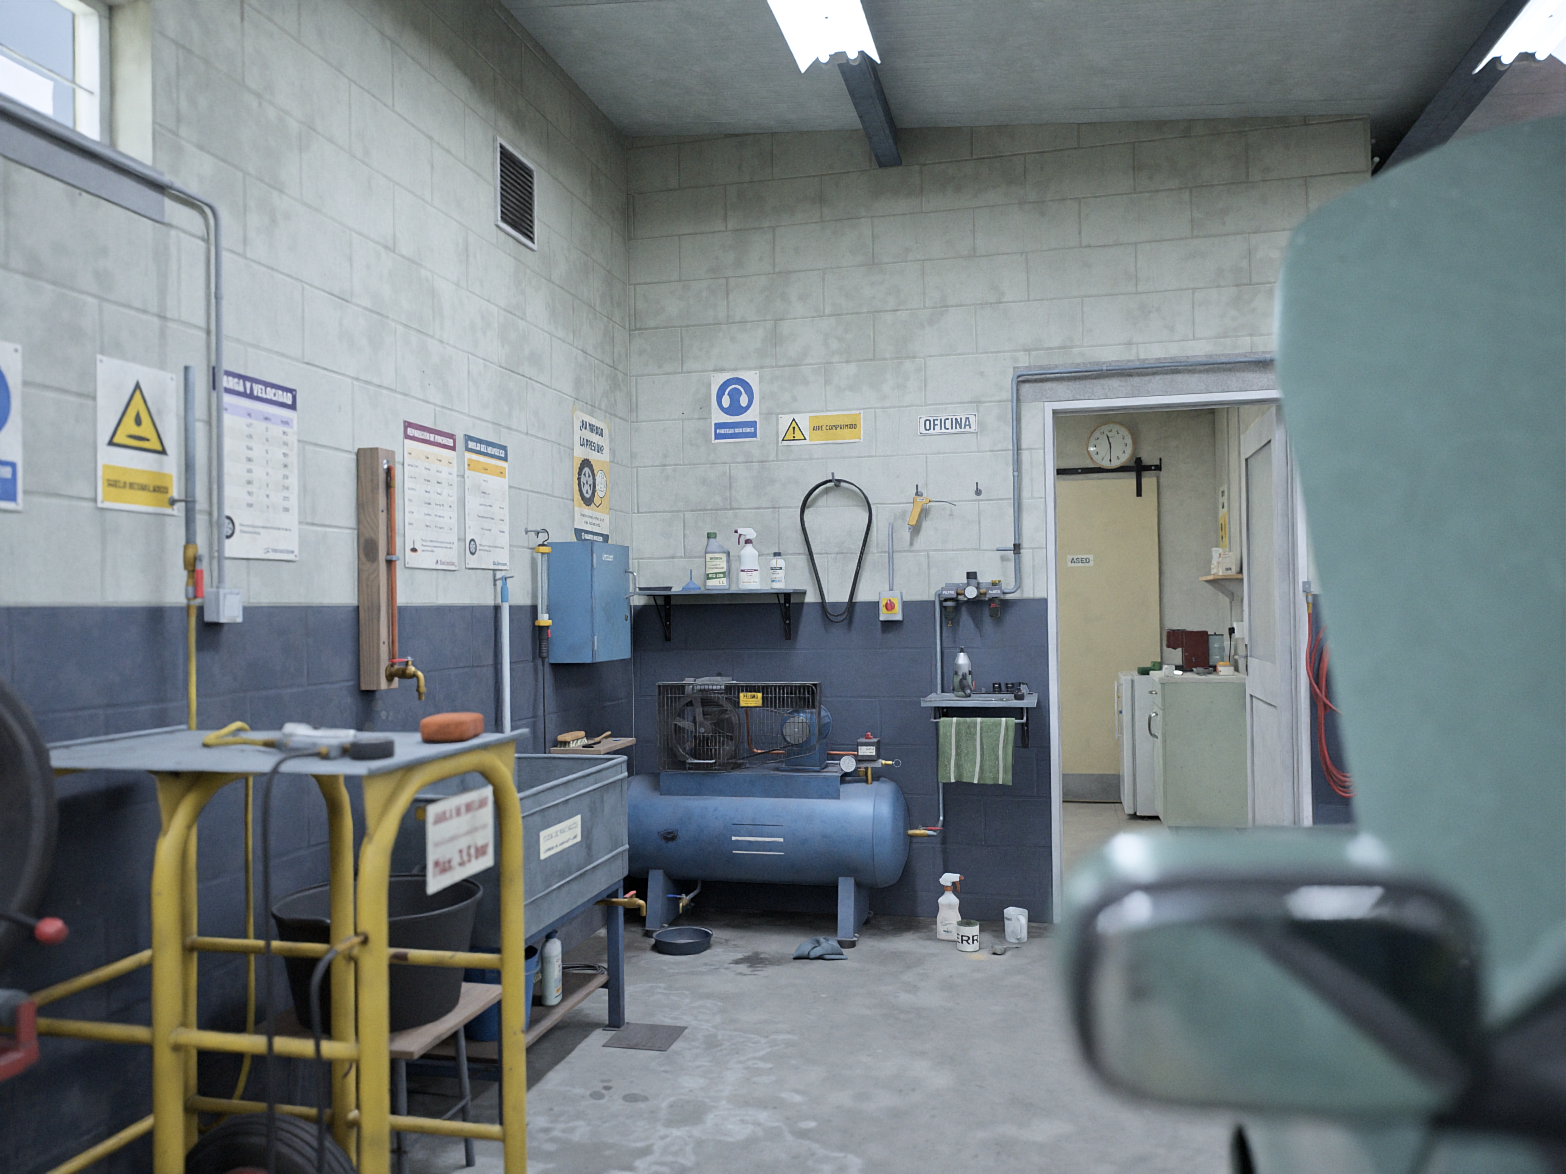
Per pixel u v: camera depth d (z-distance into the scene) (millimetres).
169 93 2475
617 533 4954
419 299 3437
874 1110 2965
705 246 5042
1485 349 1066
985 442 4757
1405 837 808
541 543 4119
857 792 4452
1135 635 7439
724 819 4495
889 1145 2771
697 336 5047
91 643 2249
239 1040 1786
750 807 4493
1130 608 7447
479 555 3756
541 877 3008
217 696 2584
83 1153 2109
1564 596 886
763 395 4976
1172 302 4590
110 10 2453
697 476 5042
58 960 2163
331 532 3000
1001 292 4745
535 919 2969
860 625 4870
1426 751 842
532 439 4164
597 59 4382
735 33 4106
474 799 2007
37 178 2149
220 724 2591
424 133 3484
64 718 2185
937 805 4790
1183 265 4582
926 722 4803
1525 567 910
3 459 2063
